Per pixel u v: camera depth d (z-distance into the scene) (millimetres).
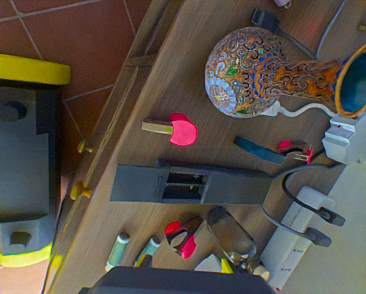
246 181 275
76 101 686
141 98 210
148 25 594
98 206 229
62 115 684
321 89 124
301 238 355
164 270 122
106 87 709
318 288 428
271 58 167
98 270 258
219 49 179
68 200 557
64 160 732
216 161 275
